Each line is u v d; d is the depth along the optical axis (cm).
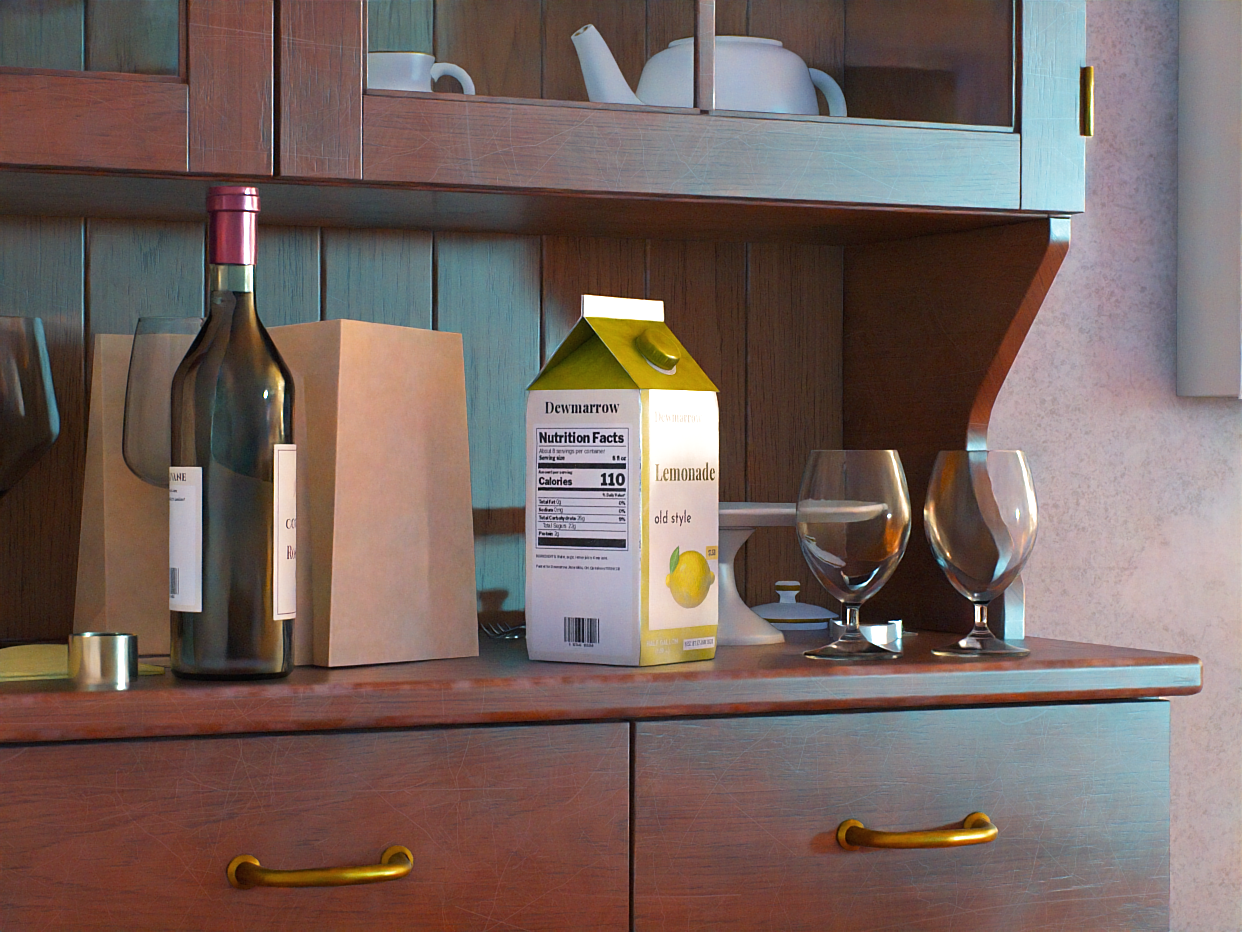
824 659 185.6
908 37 219.2
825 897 180.4
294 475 169.1
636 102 200.7
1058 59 198.5
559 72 218.1
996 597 207.1
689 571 182.7
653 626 179.3
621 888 174.5
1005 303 206.0
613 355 181.1
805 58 227.0
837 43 228.2
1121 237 241.8
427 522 183.1
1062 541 239.5
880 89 223.3
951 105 213.1
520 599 217.0
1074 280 239.8
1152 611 243.3
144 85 171.4
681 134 186.4
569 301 218.5
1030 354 238.1
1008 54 198.8
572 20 218.5
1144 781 190.5
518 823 171.6
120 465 186.8
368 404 177.5
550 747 172.4
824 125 190.8
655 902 175.4
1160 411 243.6
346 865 167.0
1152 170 243.1
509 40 216.3
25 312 201.1
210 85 173.1
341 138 176.6
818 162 190.6
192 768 163.1
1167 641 244.0
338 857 166.8
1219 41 238.6
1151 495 243.2
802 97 202.5
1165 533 243.9
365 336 177.1
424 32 213.4
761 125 188.8
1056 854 187.6
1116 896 189.6
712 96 187.7
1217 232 238.7
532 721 187.6
